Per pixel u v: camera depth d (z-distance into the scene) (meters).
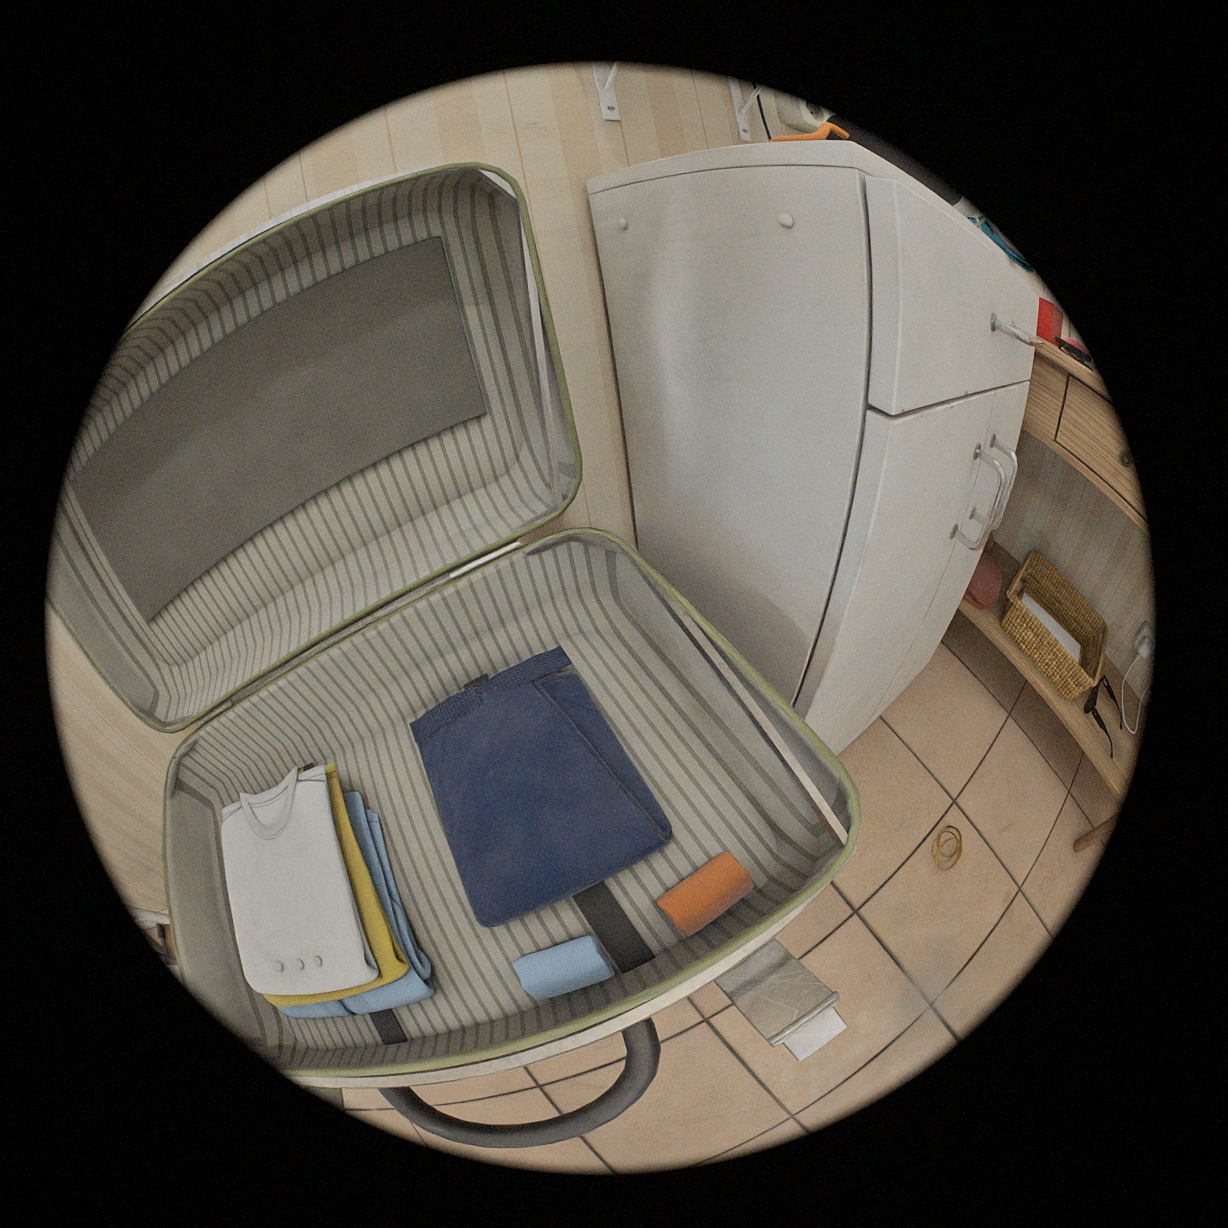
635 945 0.238
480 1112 0.341
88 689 0.236
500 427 0.375
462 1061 0.123
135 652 0.253
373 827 0.306
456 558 0.354
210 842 0.265
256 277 0.173
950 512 0.314
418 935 0.250
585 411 0.429
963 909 0.459
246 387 0.227
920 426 0.200
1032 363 0.281
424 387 0.315
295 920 0.203
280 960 0.176
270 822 0.261
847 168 0.093
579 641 0.420
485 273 0.278
